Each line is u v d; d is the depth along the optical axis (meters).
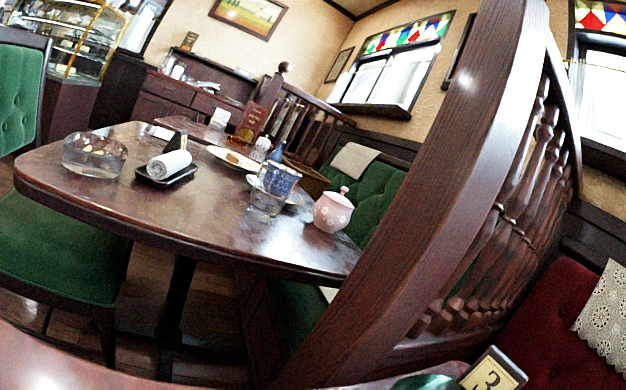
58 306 0.298
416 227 0.206
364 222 1.096
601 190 0.378
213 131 1.213
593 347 0.223
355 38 2.366
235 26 2.170
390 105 1.243
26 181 0.147
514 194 0.291
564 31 0.472
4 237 0.218
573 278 0.355
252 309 0.810
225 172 0.561
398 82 1.338
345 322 0.239
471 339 0.400
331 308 0.266
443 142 0.206
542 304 0.402
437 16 1.252
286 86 1.443
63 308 0.305
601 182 0.381
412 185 0.226
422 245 0.194
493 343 0.472
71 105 1.021
